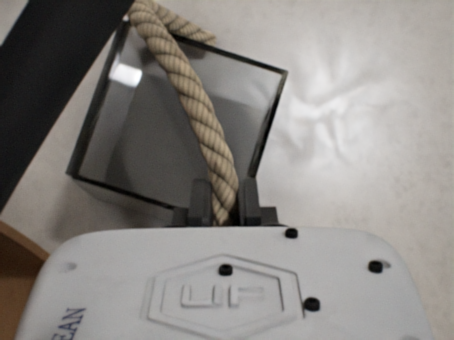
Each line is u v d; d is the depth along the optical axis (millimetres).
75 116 396
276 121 402
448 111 408
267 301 172
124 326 162
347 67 409
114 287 179
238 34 408
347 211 397
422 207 399
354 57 410
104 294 176
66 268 194
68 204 388
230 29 408
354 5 415
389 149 403
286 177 397
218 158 272
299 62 408
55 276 187
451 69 412
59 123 395
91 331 161
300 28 411
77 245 202
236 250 195
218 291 174
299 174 398
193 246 198
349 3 415
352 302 171
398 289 179
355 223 396
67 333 161
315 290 176
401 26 414
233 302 169
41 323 167
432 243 397
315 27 411
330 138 402
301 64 408
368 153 402
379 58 411
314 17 412
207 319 165
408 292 179
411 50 413
